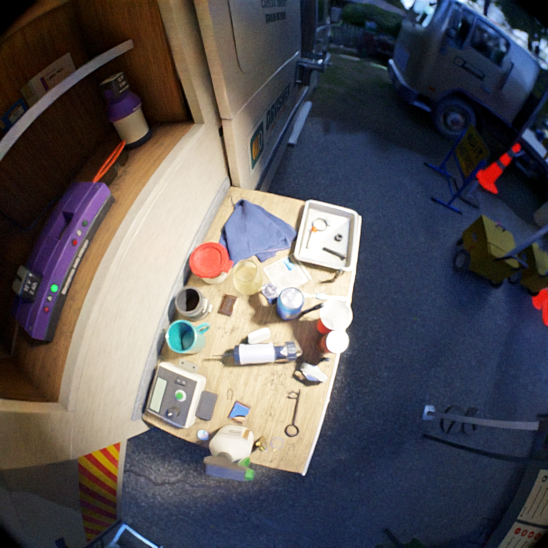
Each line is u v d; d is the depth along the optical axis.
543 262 1.291
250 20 0.360
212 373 0.588
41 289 0.273
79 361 0.298
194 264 0.607
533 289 1.487
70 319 0.318
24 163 0.264
